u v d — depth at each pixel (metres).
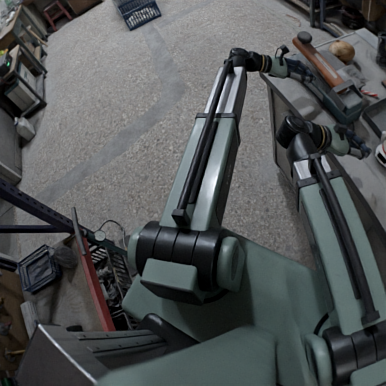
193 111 2.023
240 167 1.757
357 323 0.328
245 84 0.714
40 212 1.142
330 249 0.400
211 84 2.086
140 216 1.807
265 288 0.538
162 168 1.901
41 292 1.308
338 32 1.887
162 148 1.965
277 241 1.529
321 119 0.841
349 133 0.643
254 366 0.190
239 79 0.660
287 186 1.632
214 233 0.433
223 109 0.604
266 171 1.702
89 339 0.338
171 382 0.097
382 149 0.704
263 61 0.767
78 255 1.331
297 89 0.907
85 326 1.178
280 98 0.953
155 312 0.575
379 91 0.829
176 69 2.257
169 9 2.748
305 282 0.521
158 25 2.644
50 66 2.985
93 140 2.187
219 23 2.399
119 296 1.570
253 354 0.236
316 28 2.090
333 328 0.353
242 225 1.616
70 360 0.251
